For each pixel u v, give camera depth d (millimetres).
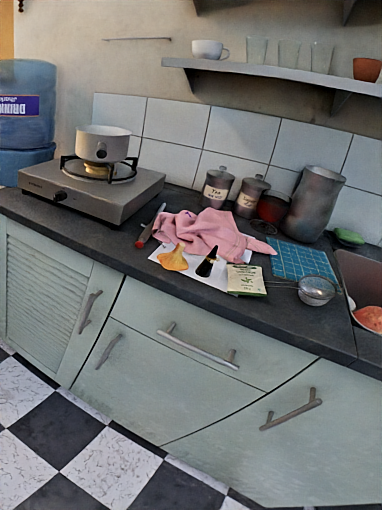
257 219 540
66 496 375
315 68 392
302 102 444
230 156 630
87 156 648
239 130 593
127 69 799
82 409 698
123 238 520
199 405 360
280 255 389
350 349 157
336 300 242
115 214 532
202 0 544
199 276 384
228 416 305
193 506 264
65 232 553
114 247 492
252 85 534
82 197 586
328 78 289
